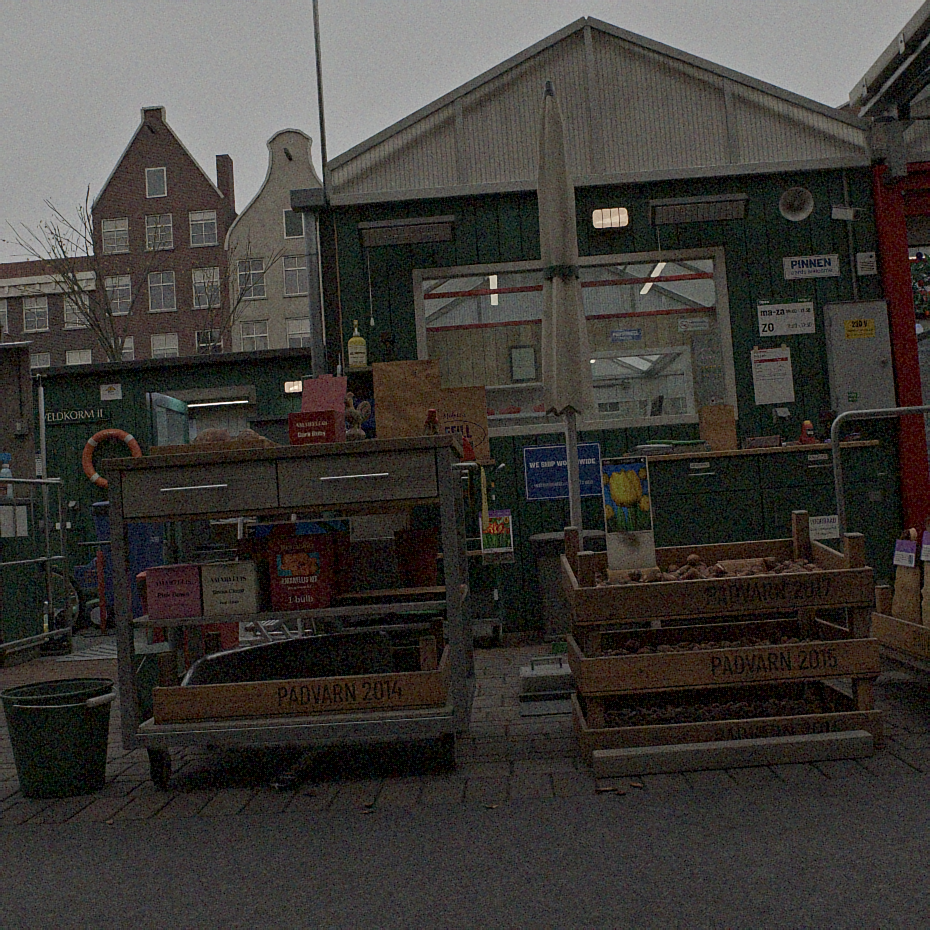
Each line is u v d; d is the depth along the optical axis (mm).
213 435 2881
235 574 2577
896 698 3042
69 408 9866
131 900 1796
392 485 2510
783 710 2845
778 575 2496
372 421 5364
